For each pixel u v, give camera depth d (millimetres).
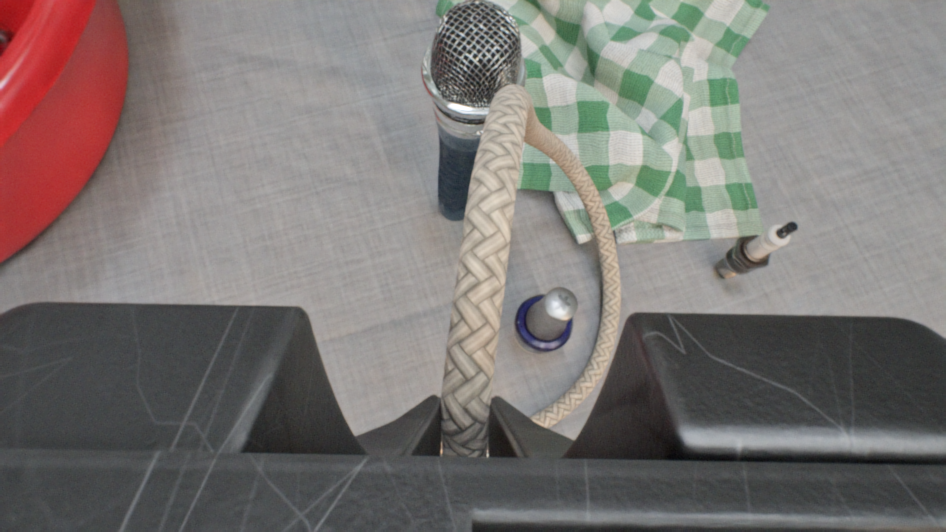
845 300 418
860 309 416
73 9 286
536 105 406
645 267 414
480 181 137
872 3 501
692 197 428
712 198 429
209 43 441
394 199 415
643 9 456
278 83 436
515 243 412
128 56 411
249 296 387
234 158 415
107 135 386
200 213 402
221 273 390
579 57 442
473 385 129
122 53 394
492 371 132
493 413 125
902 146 460
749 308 410
